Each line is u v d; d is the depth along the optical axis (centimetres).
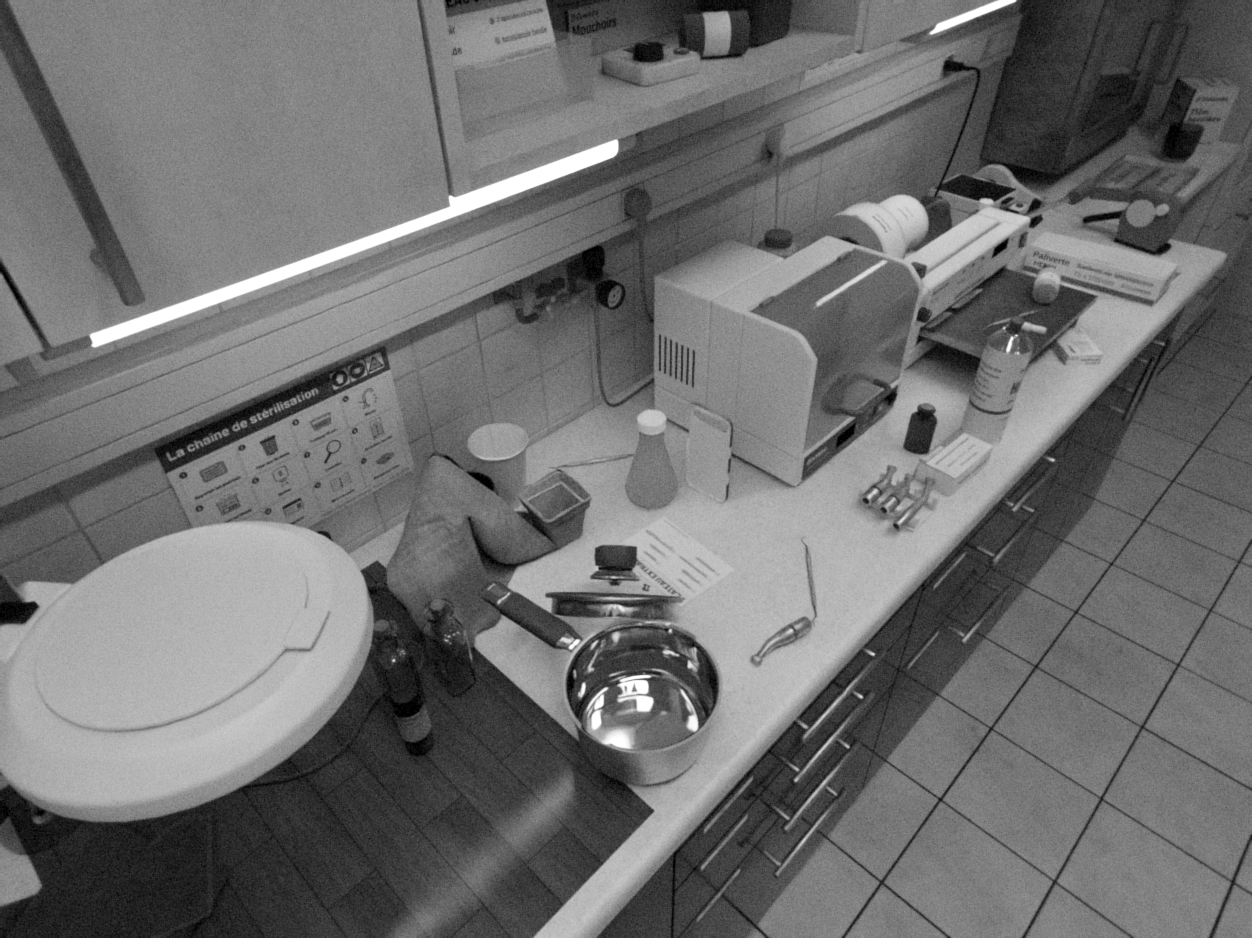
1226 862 173.4
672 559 117.4
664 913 107.1
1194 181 218.1
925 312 142.6
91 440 82.6
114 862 84.4
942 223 173.3
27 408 77.4
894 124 180.0
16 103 44.8
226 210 54.6
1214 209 249.4
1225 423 286.2
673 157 125.8
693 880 110.3
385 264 99.4
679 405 137.8
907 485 124.7
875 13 98.1
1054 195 214.2
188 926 80.3
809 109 145.9
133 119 48.7
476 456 118.4
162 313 61.7
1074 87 198.6
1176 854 174.6
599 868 84.5
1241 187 260.0
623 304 140.3
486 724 97.4
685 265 129.7
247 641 47.5
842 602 110.9
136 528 95.3
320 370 103.4
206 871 83.8
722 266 129.1
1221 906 167.1
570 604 96.9
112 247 47.0
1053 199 212.2
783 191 160.6
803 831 148.0
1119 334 161.6
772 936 163.2
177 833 86.4
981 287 162.0
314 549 53.9
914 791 185.5
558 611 98.5
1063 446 166.0
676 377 134.8
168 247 53.0
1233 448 275.8
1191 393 300.1
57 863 86.5
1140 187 215.2
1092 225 199.7
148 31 47.5
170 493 96.3
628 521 123.8
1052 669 209.9
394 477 119.7
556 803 89.7
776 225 149.9
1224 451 274.7
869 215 150.4
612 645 98.0
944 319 152.9
